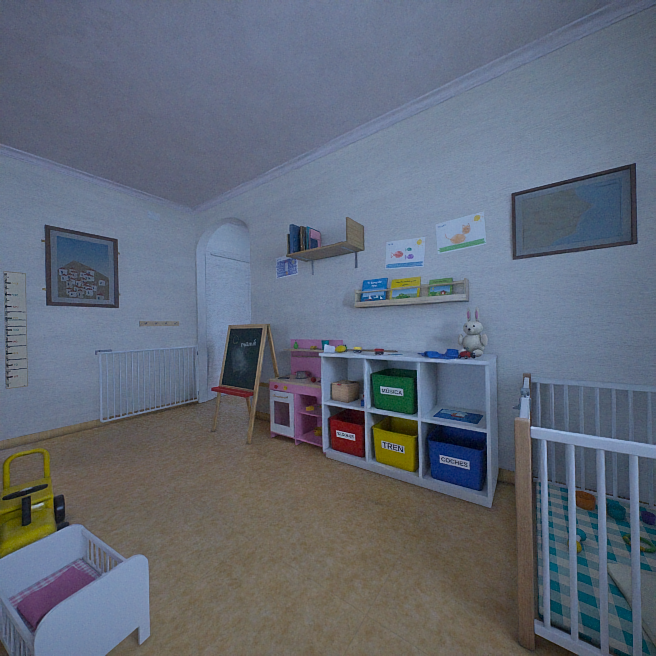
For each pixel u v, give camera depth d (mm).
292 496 1632
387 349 2186
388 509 1499
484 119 1787
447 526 1364
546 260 1615
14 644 788
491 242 1773
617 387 1417
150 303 3322
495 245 1760
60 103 1958
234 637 893
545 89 1609
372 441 1937
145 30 1493
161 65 1692
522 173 1676
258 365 2495
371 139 2245
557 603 895
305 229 2458
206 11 1409
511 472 1716
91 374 2867
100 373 2881
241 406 3539
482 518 1415
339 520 1422
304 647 861
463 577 1088
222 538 1316
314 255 2418
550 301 1607
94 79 1777
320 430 2357
